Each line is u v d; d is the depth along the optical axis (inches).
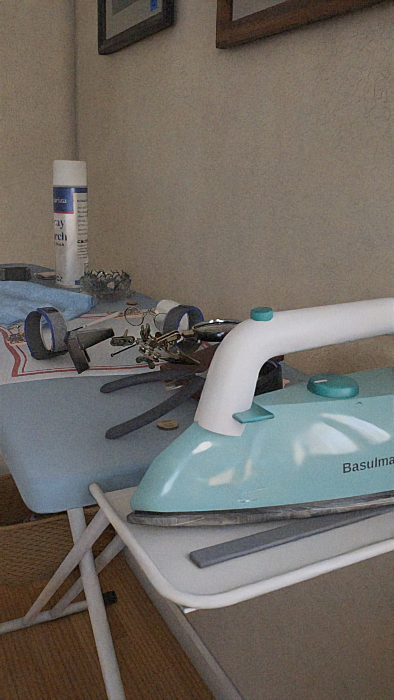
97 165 66.69
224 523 16.58
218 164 43.40
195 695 52.17
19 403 23.69
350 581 34.74
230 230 42.84
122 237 61.96
